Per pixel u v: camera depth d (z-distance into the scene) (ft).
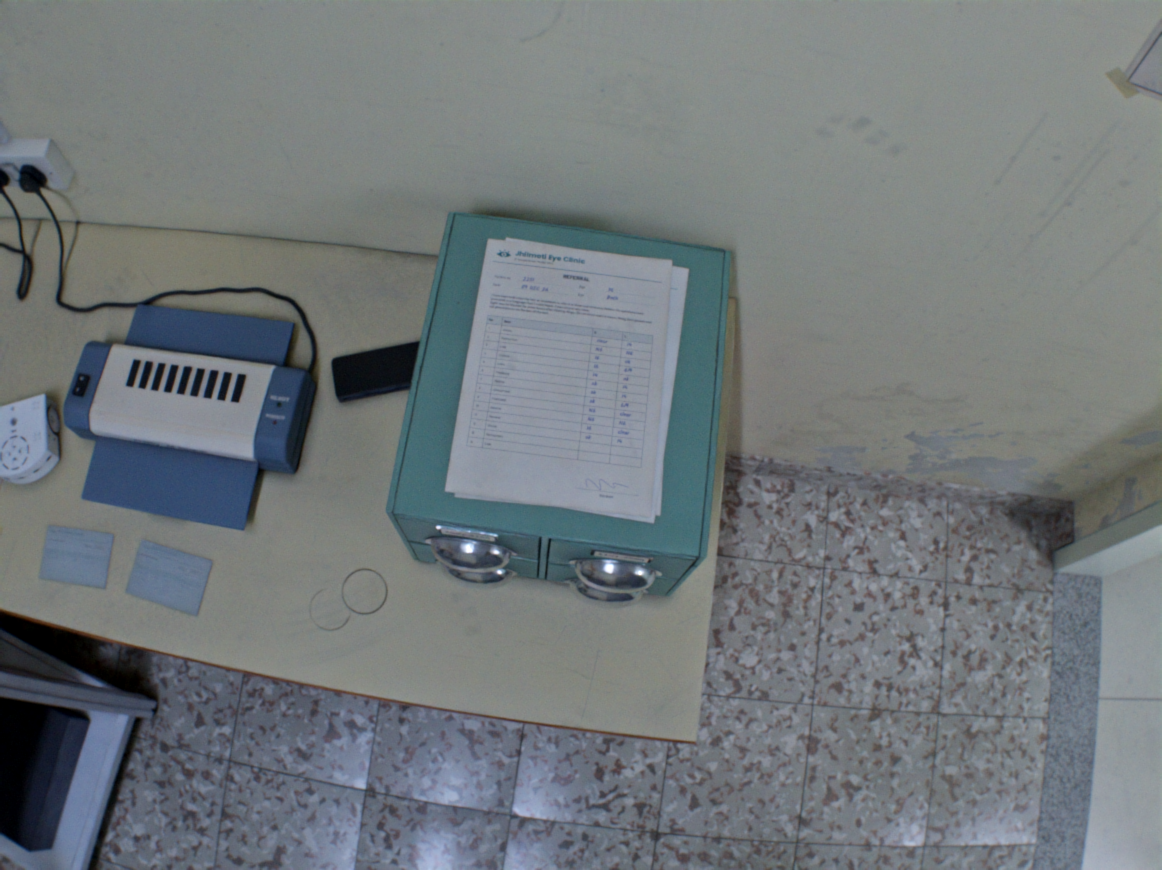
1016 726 6.048
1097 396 4.616
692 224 3.774
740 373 5.102
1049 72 2.515
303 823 5.691
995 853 5.726
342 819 5.716
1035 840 5.752
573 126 3.268
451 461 3.104
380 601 3.763
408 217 4.020
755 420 5.727
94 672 5.939
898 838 5.773
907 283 3.920
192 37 2.948
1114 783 5.888
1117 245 3.290
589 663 3.713
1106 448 5.277
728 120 3.103
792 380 5.086
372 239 4.243
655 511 3.079
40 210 4.249
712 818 5.812
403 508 3.059
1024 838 5.759
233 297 4.200
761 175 3.376
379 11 2.784
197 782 5.735
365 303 4.209
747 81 2.891
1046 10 2.273
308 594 3.758
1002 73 2.582
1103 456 5.408
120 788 5.674
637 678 3.699
